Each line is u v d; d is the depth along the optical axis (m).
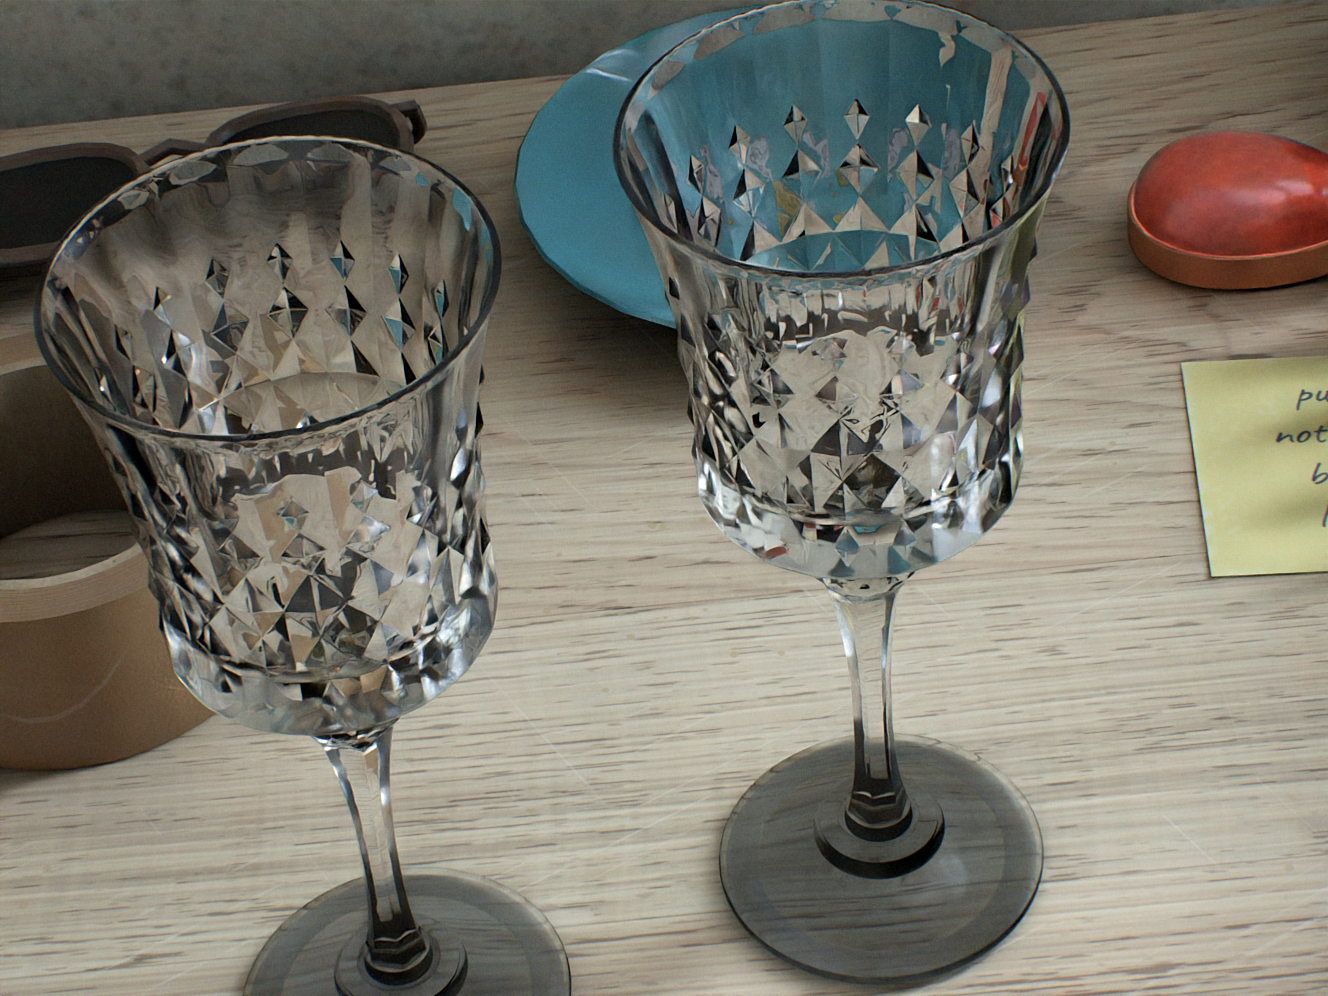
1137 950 0.756
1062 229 0.934
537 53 1.023
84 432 0.866
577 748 0.812
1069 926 0.763
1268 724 0.801
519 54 1.023
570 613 0.844
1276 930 0.757
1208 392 0.882
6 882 0.796
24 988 0.773
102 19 1.007
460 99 0.997
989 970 0.756
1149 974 0.751
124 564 0.798
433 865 0.790
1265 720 0.801
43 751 0.816
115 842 0.802
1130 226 0.919
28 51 1.013
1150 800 0.787
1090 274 0.920
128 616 0.795
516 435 0.892
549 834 0.794
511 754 0.812
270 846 0.798
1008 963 0.757
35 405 0.859
